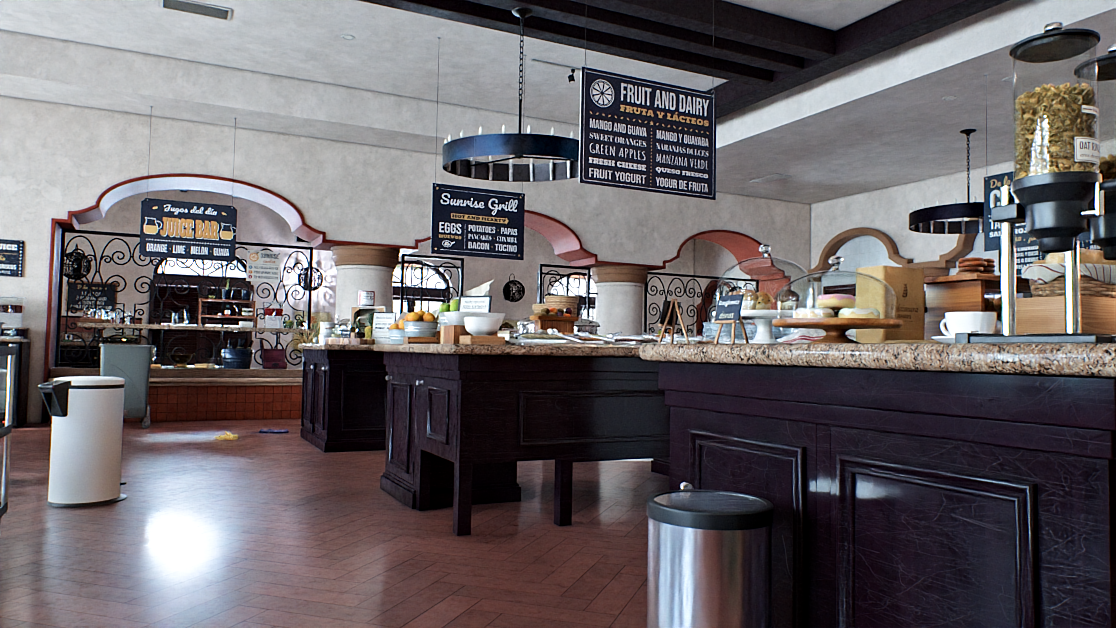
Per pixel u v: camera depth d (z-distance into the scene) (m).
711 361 1.975
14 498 4.486
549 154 6.101
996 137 9.562
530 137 6.055
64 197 8.872
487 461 3.864
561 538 3.769
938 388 1.438
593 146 5.174
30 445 6.788
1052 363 1.212
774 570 1.834
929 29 6.937
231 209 9.279
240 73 8.959
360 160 10.391
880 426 1.566
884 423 1.558
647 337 4.431
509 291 14.416
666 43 7.390
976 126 9.125
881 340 2.018
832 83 8.531
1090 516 1.220
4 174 8.626
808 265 13.891
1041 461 1.291
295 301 12.835
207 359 12.178
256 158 9.808
